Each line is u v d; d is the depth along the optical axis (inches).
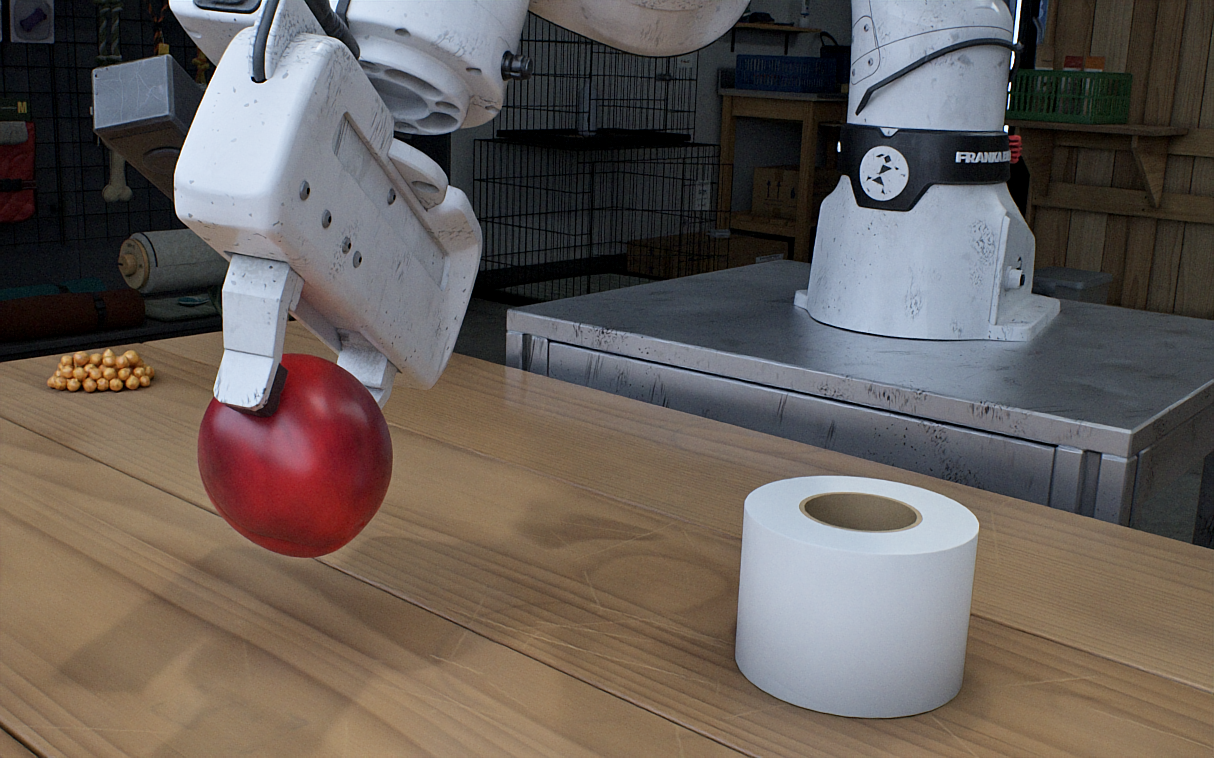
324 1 17.34
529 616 20.86
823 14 288.40
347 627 20.19
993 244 36.02
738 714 18.00
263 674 18.58
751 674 18.89
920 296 36.03
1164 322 40.10
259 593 21.30
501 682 18.64
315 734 17.03
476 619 20.67
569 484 27.33
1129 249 184.68
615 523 25.16
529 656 19.61
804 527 18.33
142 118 18.12
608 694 18.42
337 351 21.54
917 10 34.88
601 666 19.25
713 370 33.88
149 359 36.44
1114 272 187.44
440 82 19.68
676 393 34.82
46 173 165.32
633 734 17.36
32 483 26.05
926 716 18.16
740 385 33.54
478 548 23.61
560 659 19.42
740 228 267.47
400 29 19.18
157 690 18.00
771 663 18.48
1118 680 19.49
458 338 190.78
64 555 22.52
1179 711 18.61
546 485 27.21
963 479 30.21
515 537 24.22
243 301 17.29
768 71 269.46
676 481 27.81
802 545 17.80
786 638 18.21
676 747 17.07
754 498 19.46
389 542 23.72
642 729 17.50
